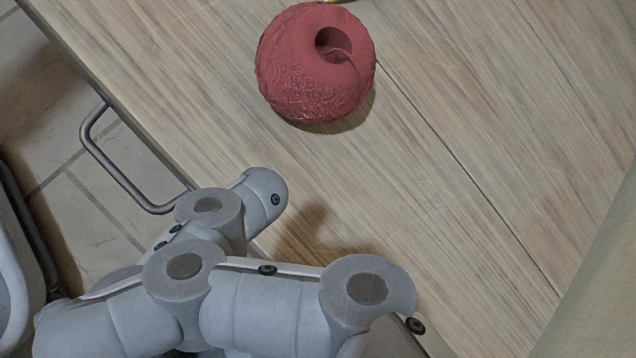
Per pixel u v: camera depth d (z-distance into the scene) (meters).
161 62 0.238
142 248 0.947
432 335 0.059
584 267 0.424
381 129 0.288
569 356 0.355
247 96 0.255
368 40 0.217
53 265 0.832
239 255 0.107
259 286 0.066
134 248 0.941
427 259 0.292
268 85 0.220
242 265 0.071
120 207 0.938
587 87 0.383
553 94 0.361
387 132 0.290
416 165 0.296
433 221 0.296
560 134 0.359
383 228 0.281
